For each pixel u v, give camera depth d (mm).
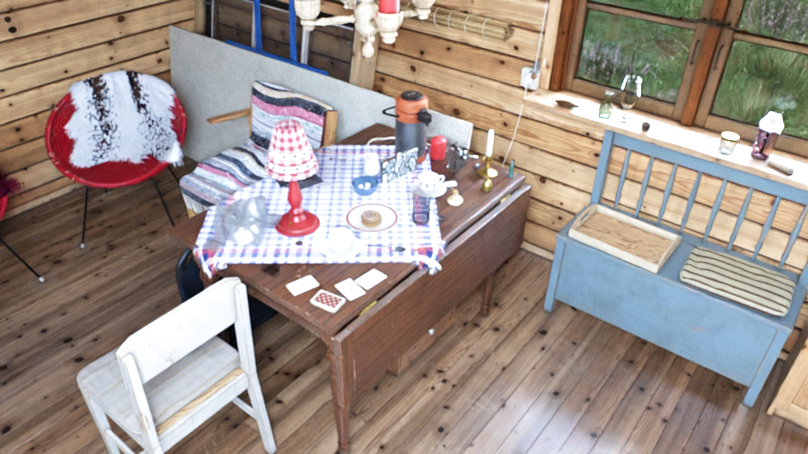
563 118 2922
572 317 2973
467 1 2958
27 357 2689
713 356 2555
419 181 2417
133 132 3492
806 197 2371
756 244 2579
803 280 2509
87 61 3601
